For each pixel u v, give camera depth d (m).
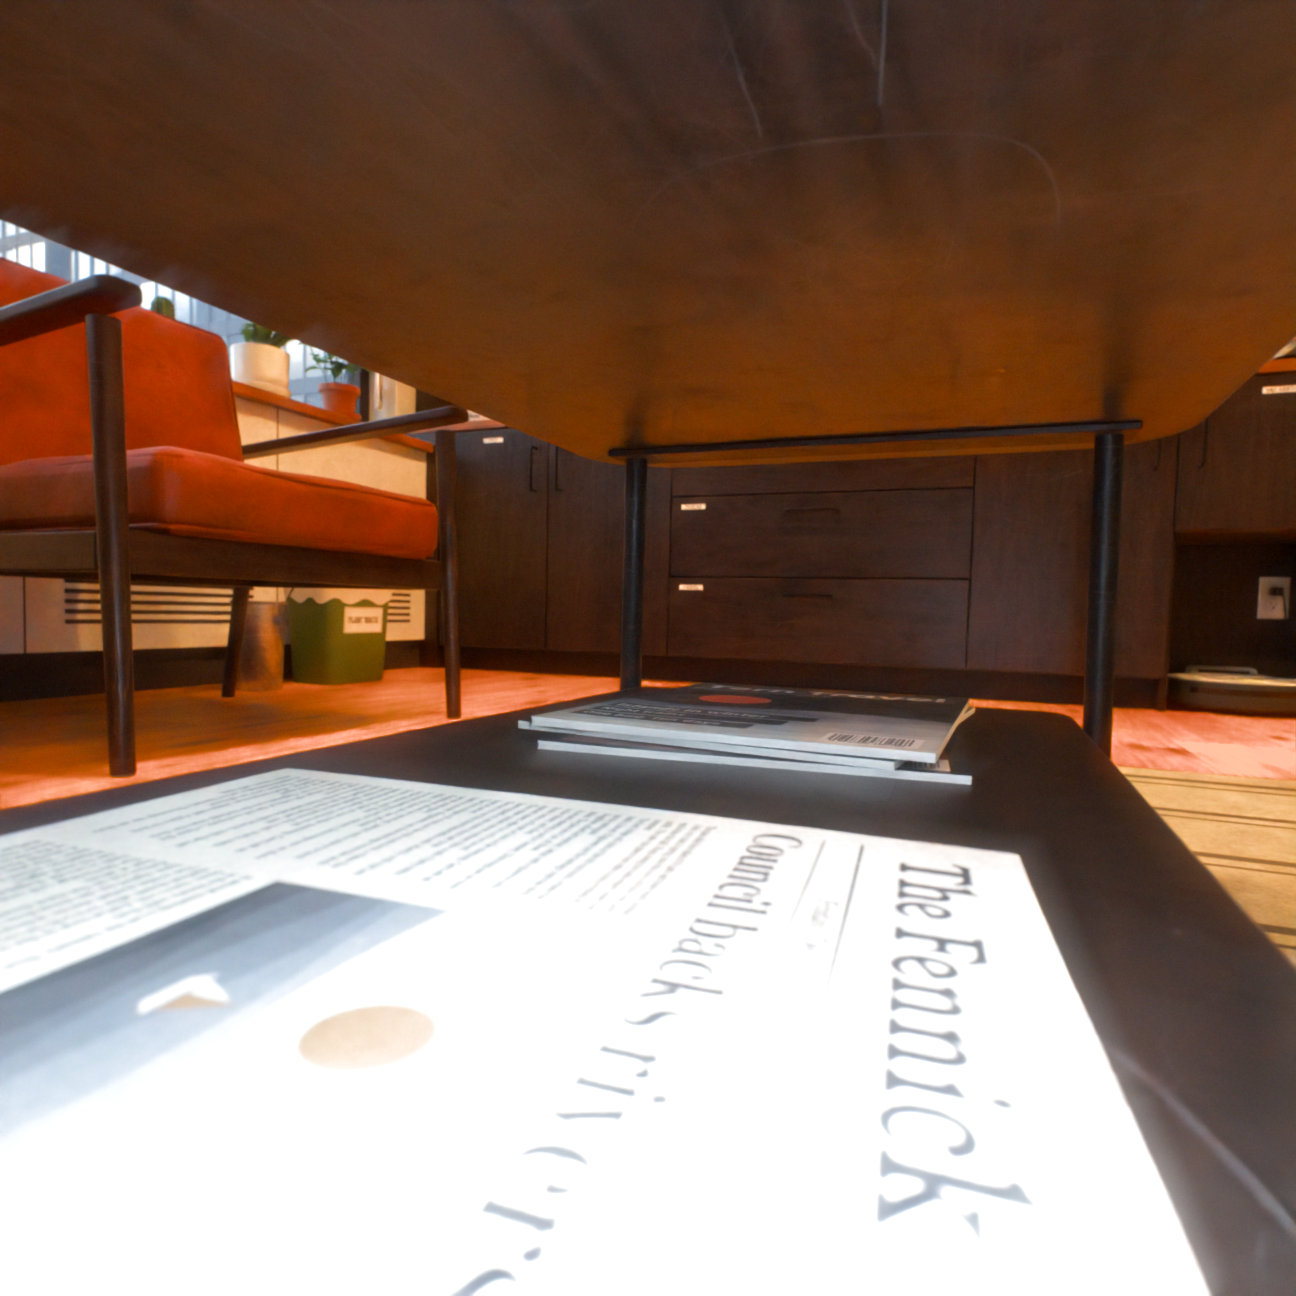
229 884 0.194
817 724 0.456
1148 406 0.597
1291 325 0.430
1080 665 2.113
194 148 0.288
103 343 0.979
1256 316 0.419
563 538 2.666
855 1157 0.103
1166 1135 0.118
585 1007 0.139
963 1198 0.097
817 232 0.339
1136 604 2.060
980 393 0.574
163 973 0.147
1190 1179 0.109
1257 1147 0.116
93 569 1.001
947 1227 0.092
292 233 0.352
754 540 2.426
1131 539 2.058
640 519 0.825
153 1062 0.118
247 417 2.163
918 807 0.320
